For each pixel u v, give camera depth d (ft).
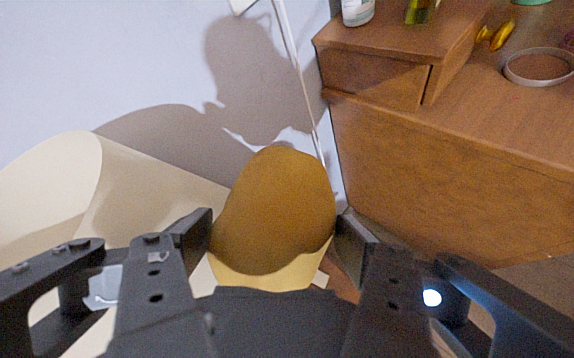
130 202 0.336
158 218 0.366
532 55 0.961
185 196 0.449
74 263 0.186
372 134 1.384
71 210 0.612
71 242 0.206
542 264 2.386
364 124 1.361
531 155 0.773
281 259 0.300
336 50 1.040
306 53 1.145
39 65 0.542
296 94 1.247
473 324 0.225
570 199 0.837
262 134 1.214
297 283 0.322
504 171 0.940
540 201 0.933
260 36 0.916
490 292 0.179
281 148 0.382
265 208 0.317
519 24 1.066
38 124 0.590
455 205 1.361
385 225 2.595
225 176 1.175
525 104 0.866
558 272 2.315
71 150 0.503
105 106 0.671
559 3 1.048
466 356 0.193
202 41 0.771
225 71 0.885
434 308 0.226
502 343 0.165
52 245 0.591
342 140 1.714
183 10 0.689
